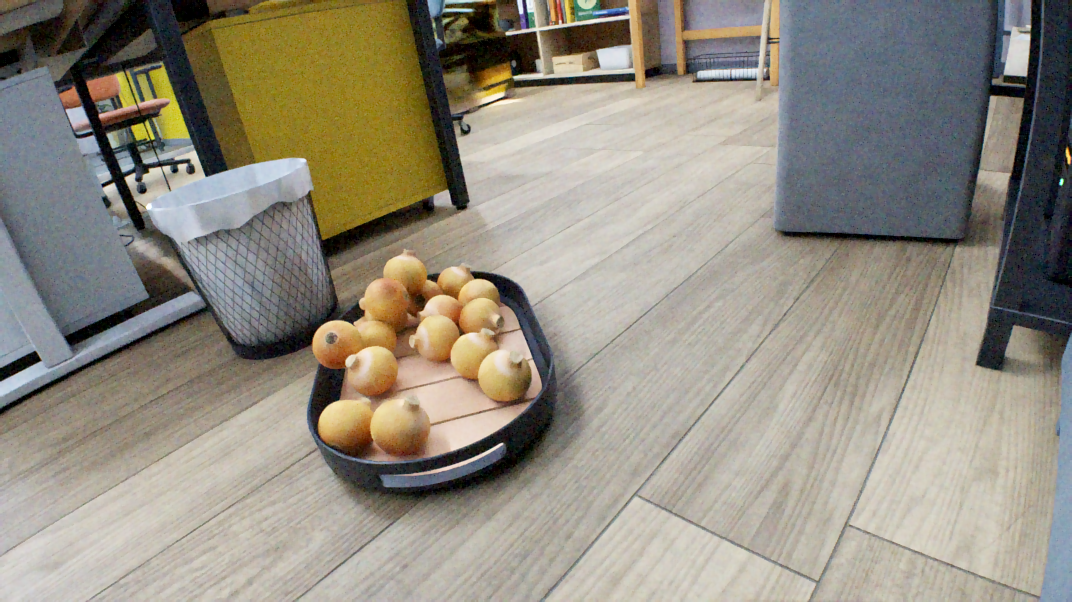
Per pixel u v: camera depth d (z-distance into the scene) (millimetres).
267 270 864
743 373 707
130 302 1129
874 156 907
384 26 1288
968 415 570
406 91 1380
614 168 1689
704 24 3345
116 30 1250
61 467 732
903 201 922
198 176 2957
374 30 1272
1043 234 729
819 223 1007
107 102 6241
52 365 960
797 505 513
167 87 4591
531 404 615
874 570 437
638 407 679
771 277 923
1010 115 1694
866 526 477
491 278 961
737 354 745
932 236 928
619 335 836
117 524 616
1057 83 455
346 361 719
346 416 614
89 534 604
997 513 455
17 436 823
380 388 724
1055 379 587
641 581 471
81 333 1182
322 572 526
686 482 563
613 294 955
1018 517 445
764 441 595
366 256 1319
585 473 596
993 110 1776
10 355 967
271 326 912
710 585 456
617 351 796
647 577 474
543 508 562
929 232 927
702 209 1259
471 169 1969
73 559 568
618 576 479
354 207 1351
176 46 925
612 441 633
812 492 523
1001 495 470
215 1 1584
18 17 769
